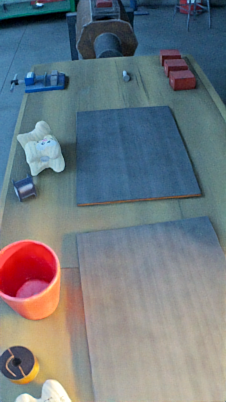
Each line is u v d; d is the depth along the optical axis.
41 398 0.448
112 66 1.198
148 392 0.462
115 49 1.379
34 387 0.479
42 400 0.440
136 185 0.756
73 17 2.134
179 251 0.632
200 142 0.869
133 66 1.192
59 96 1.061
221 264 0.607
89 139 0.879
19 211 0.729
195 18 4.005
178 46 3.325
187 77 1.033
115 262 0.621
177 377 0.474
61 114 0.986
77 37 1.585
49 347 0.524
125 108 0.976
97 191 0.748
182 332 0.524
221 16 4.094
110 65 1.205
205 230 0.662
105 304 0.564
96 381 0.476
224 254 0.632
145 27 3.759
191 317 0.541
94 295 0.577
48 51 3.357
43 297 0.493
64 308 0.571
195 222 0.677
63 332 0.541
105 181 0.769
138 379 0.476
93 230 0.686
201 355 0.495
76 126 0.924
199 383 0.466
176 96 1.034
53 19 4.147
